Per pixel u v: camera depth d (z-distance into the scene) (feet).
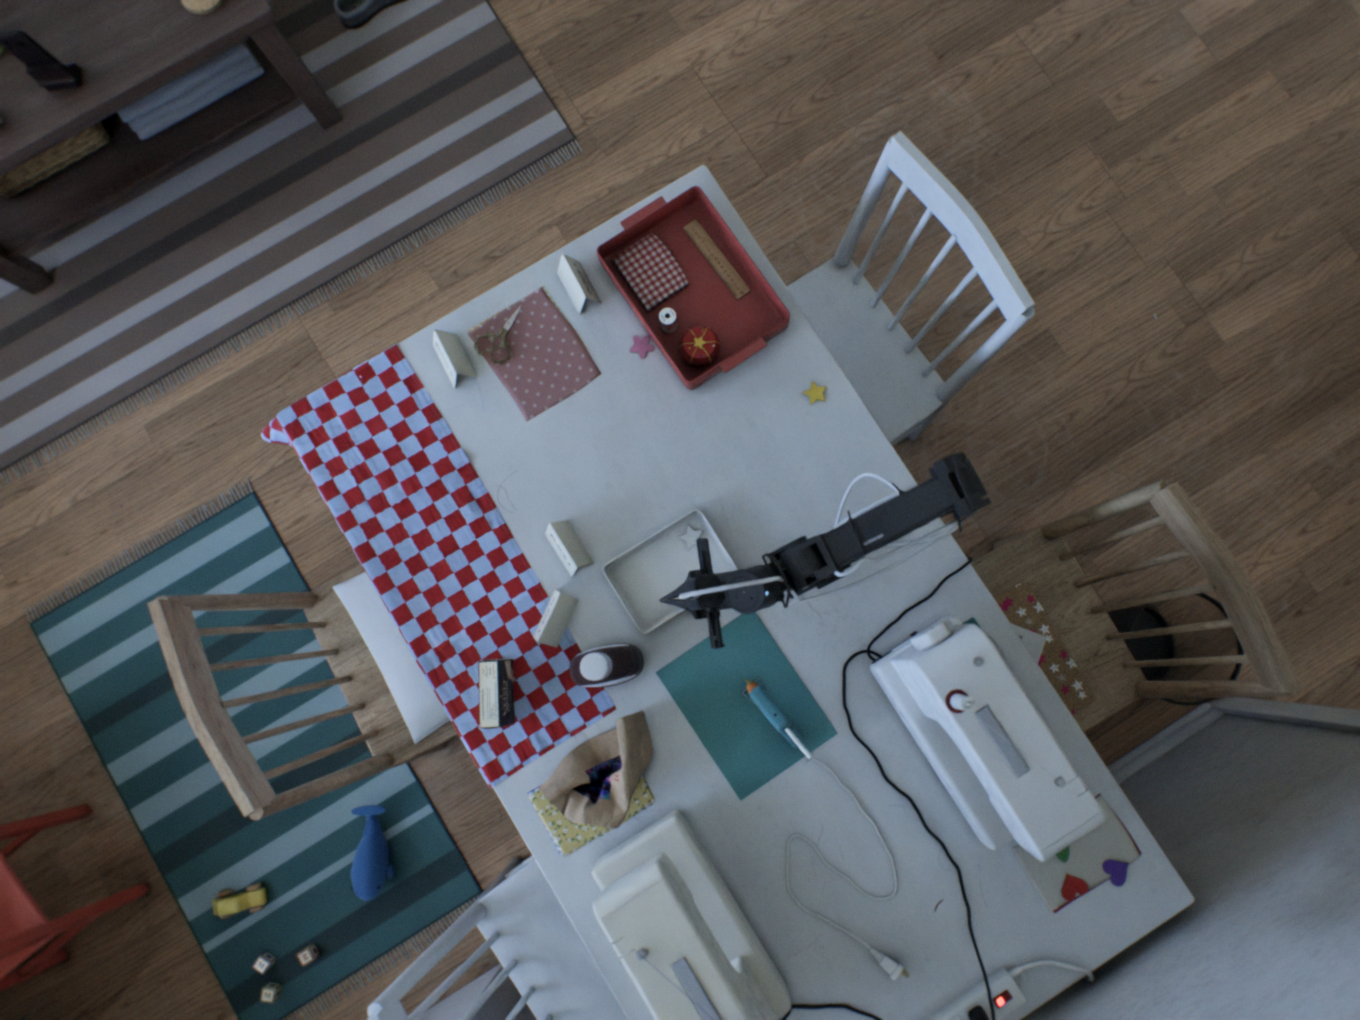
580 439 5.025
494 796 7.136
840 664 4.865
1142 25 7.978
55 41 6.420
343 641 5.811
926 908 4.703
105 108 6.408
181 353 7.586
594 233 5.180
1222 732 6.704
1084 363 7.585
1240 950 4.268
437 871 7.047
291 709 7.208
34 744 7.189
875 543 3.984
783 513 4.971
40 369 7.569
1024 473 7.465
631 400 5.054
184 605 4.659
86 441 7.506
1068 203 7.767
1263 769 5.800
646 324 4.941
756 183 7.793
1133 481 7.456
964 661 3.976
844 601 4.909
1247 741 6.317
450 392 5.060
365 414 5.042
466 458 4.993
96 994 6.946
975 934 4.686
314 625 5.703
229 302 7.643
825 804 4.771
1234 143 7.835
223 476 7.468
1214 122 7.860
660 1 8.013
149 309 7.636
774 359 5.083
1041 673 4.858
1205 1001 4.079
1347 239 7.722
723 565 4.924
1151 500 4.745
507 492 4.987
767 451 5.016
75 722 7.211
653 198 5.207
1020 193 7.779
